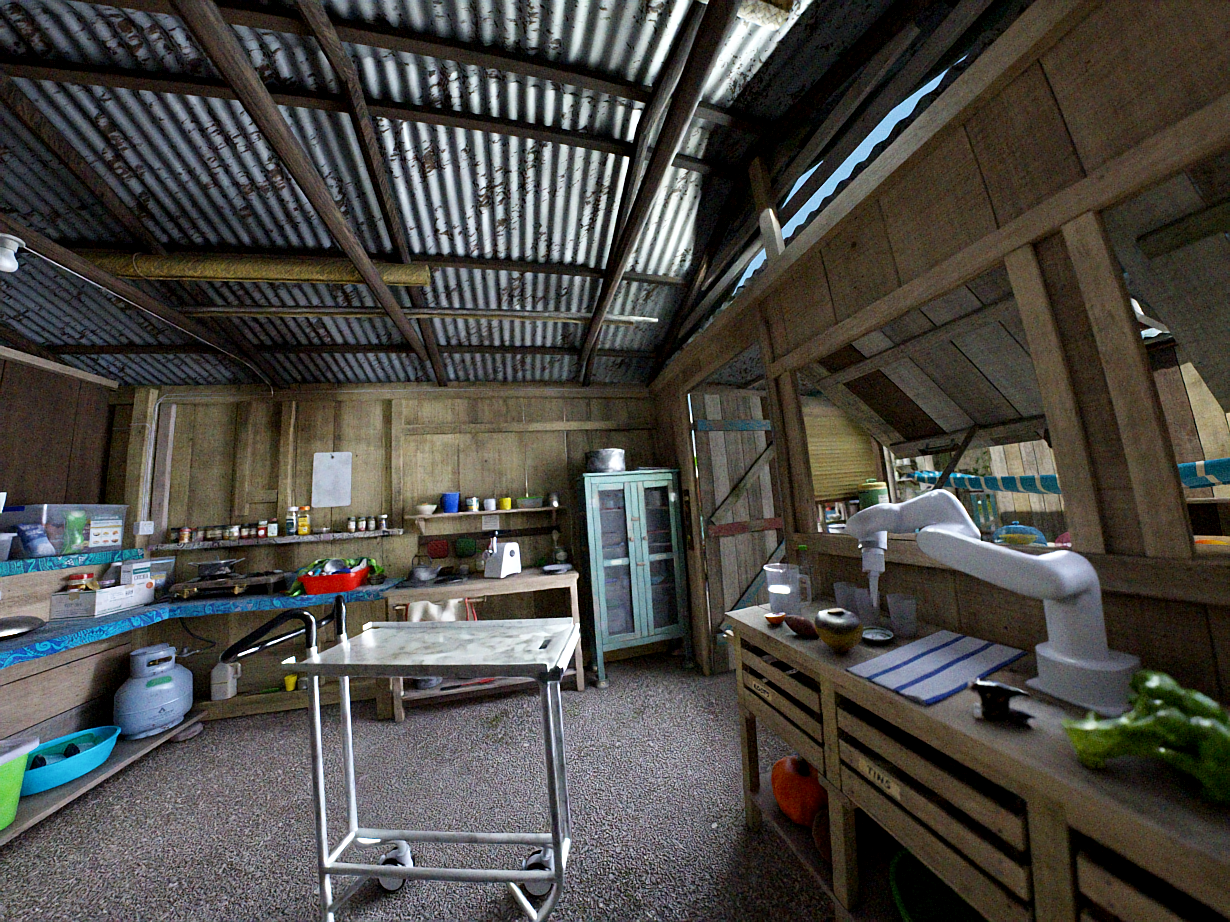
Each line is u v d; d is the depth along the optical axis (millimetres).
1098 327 600
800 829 981
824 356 1348
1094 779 395
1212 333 648
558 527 2808
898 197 983
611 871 1042
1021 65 657
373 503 2485
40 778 1252
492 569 2320
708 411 2566
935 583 951
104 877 993
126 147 1180
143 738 1645
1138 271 645
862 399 1455
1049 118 643
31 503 1648
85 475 1908
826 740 833
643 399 3183
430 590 2061
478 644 971
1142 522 557
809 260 1353
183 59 1018
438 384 2695
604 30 1067
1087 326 628
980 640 806
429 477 2619
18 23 861
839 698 817
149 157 1220
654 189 1184
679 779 1425
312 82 1151
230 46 665
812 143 1270
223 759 1599
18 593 1408
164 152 1218
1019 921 443
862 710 814
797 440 1470
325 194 1075
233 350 1973
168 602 1868
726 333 1996
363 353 2409
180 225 1452
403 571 2479
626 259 1566
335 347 2251
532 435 2875
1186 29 465
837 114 1147
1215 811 326
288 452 2336
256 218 1516
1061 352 659
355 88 1123
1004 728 513
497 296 2202
